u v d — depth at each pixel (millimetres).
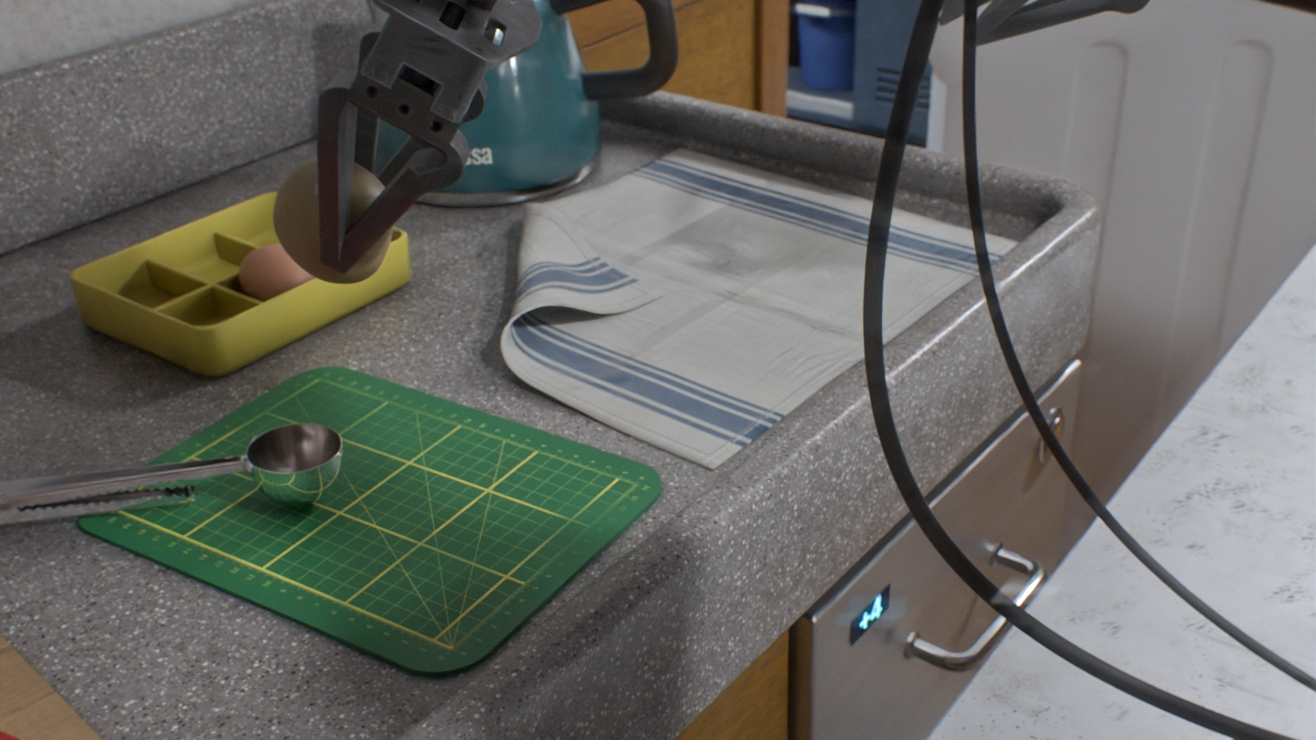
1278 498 863
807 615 766
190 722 595
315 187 541
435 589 658
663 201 1034
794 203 1023
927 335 792
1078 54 1709
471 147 1011
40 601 666
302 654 628
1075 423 1953
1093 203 936
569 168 1051
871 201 1020
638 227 997
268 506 719
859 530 768
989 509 926
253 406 802
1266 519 846
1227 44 1681
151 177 1052
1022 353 885
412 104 512
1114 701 721
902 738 914
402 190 531
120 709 604
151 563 687
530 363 832
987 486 911
